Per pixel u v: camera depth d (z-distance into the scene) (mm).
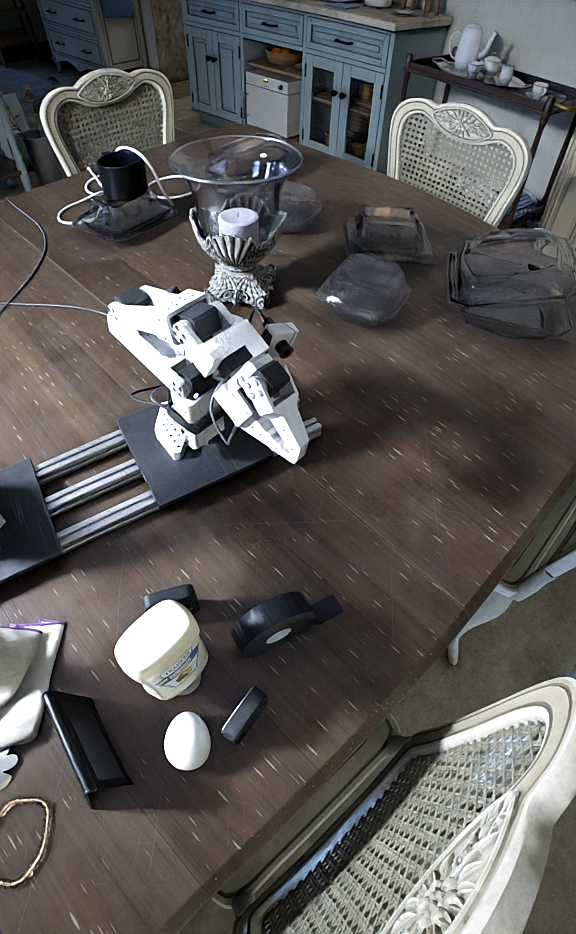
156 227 1028
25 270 933
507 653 1265
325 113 2866
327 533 612
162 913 381
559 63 2049
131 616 543
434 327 851
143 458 635
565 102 1833
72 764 383
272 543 602
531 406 751
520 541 617
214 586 568
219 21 2729
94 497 625
